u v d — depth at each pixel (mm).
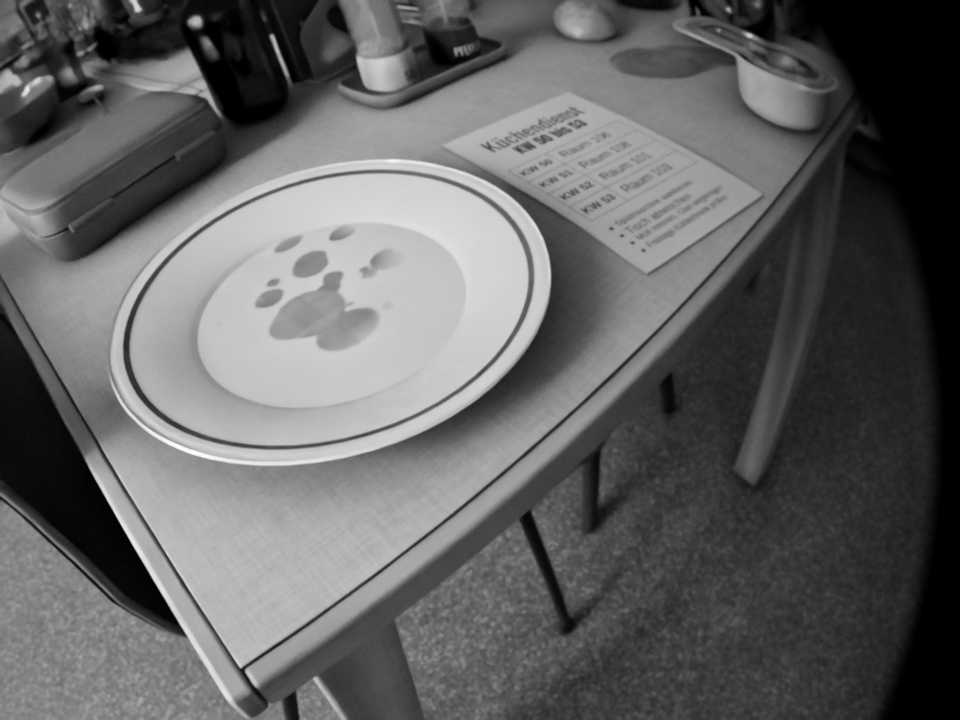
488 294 338
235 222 462
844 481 751
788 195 300
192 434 339
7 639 1279
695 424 978
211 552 318
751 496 847
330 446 301
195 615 299
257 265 441
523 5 626
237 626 288
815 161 305
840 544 701
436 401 297
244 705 270
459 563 286
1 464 476
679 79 425
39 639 1251
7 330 730
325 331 376
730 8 428
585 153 400
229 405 361
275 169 530
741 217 308
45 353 479
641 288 311
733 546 818
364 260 404
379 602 271
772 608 722
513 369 315
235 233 458
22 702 1170
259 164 545
